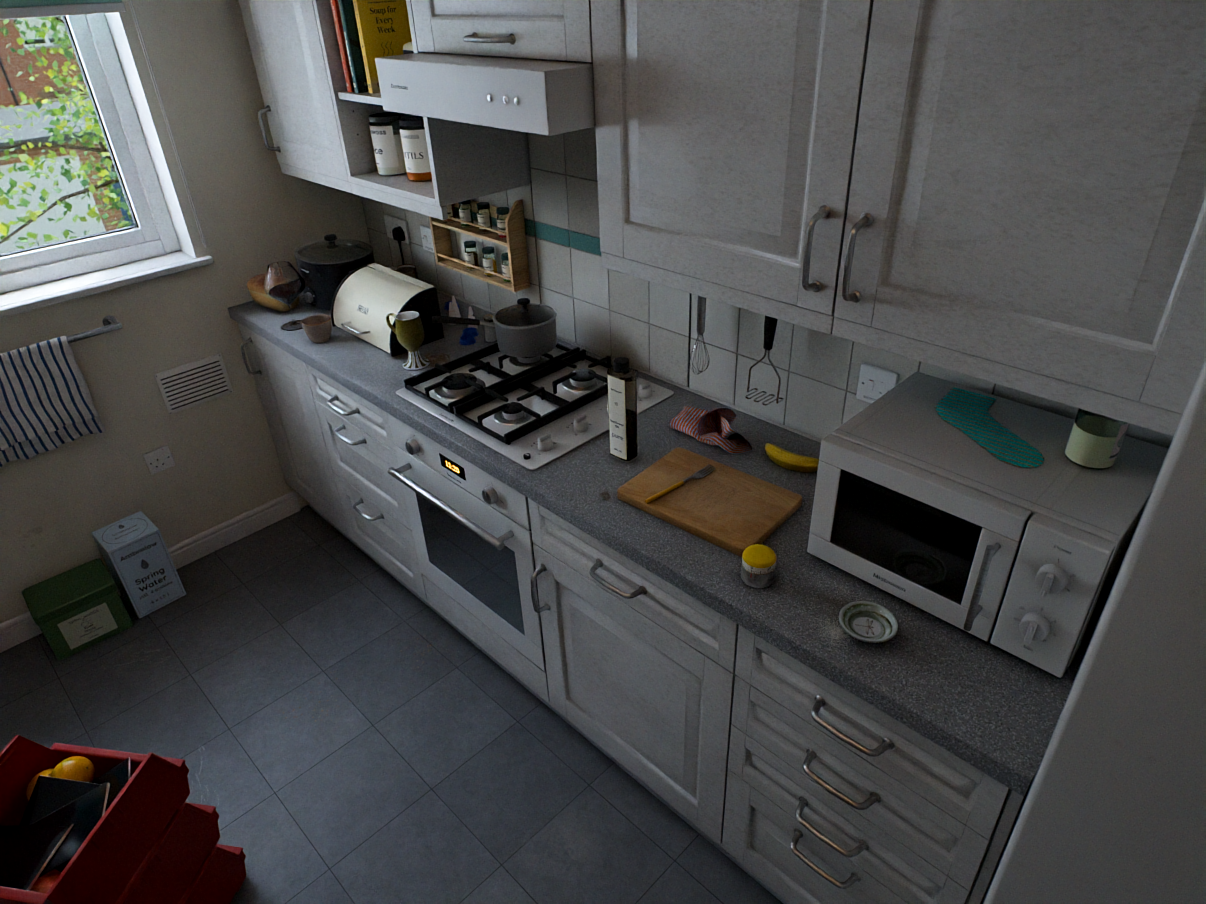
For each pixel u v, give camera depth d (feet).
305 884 6.230
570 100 4.872
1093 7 2.998
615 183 5.147
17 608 8.542
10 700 7.947
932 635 4.311
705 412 6.405
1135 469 4.074
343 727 7.530
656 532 5.179
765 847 5.453
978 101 3.415
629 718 6.122
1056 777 3.173
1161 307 3.251
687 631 5.079
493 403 6.764
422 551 7.794
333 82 7.185
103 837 4.770
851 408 5.764
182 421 9.122
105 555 8.662
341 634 8.601
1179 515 2.452
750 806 5.384
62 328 7.925
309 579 9.408
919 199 3.772
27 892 4.359
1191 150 2.964
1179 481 2.413
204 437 9.377
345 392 7.608
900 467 4.175
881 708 4.032
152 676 8.165
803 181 4.196
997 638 4.132
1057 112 3.221
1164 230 3.126
